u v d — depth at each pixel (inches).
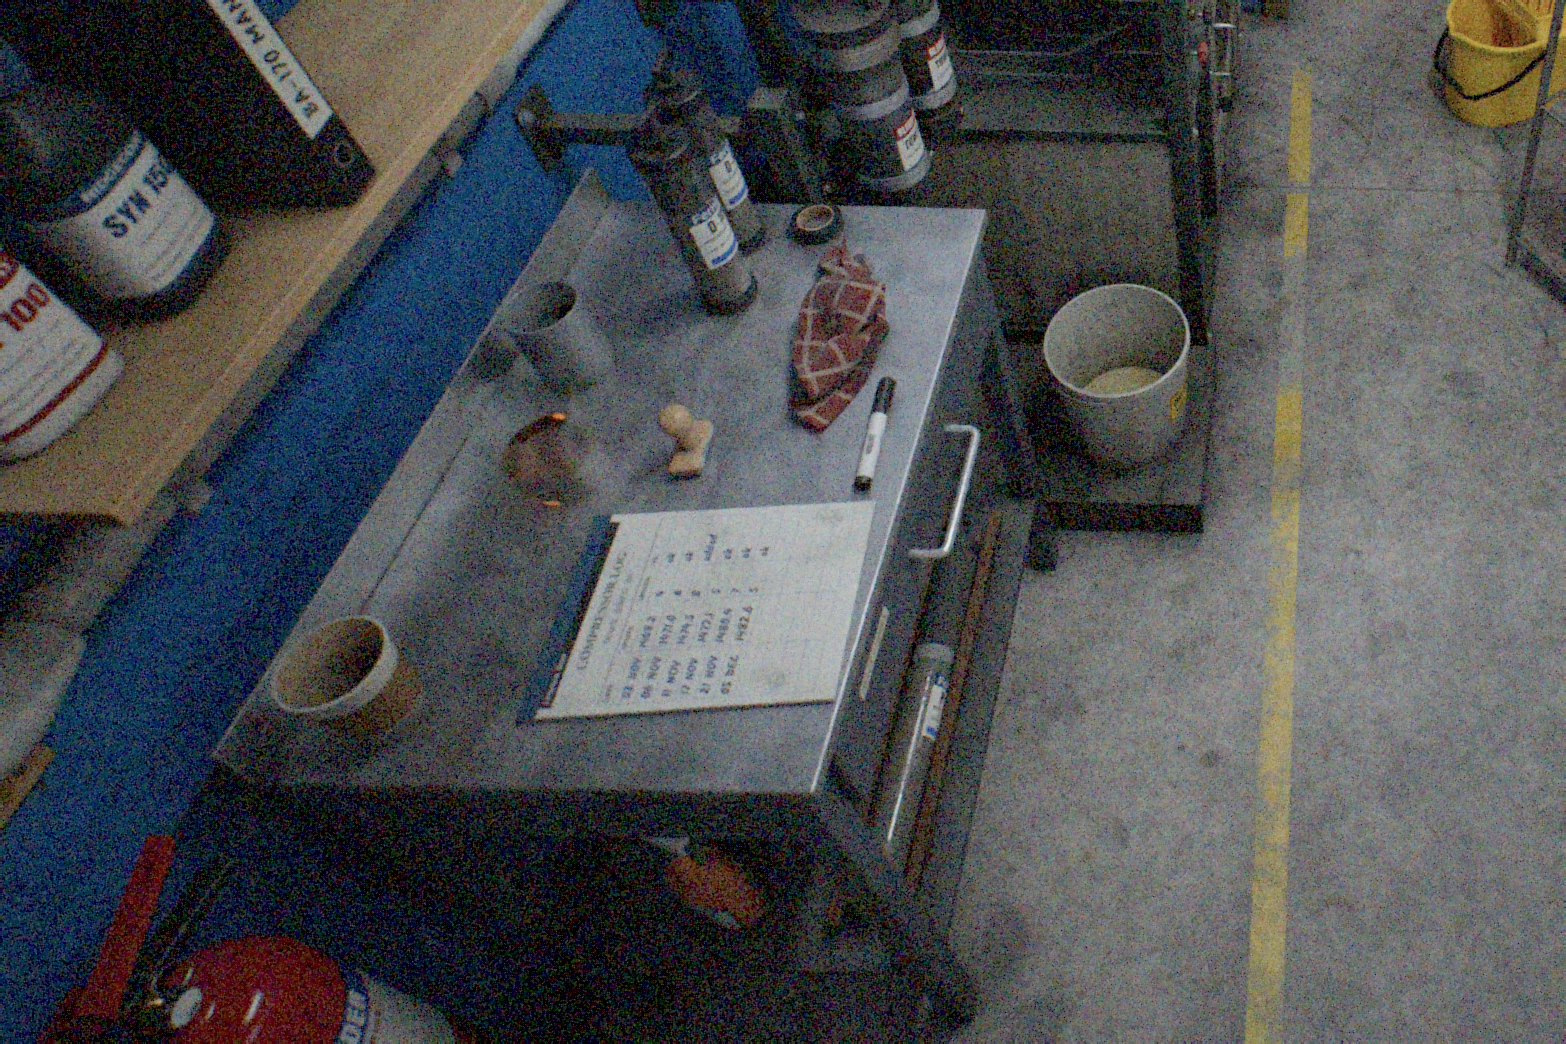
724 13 80.02
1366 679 79.44
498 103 58.20
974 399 89.79
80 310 35.79
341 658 42.00
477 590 46.65
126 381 34.07
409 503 48.29
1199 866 71.24
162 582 41.69
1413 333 100.13
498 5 46.81
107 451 32.47
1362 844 72.33
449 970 56.20
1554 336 100.31
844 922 60.16
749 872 59.02
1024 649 80.25
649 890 61.36
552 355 51.46
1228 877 70.87
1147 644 80.72
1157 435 84.11
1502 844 72.54
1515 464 91.43
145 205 34.44
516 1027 61.12
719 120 61.12
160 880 37.21
